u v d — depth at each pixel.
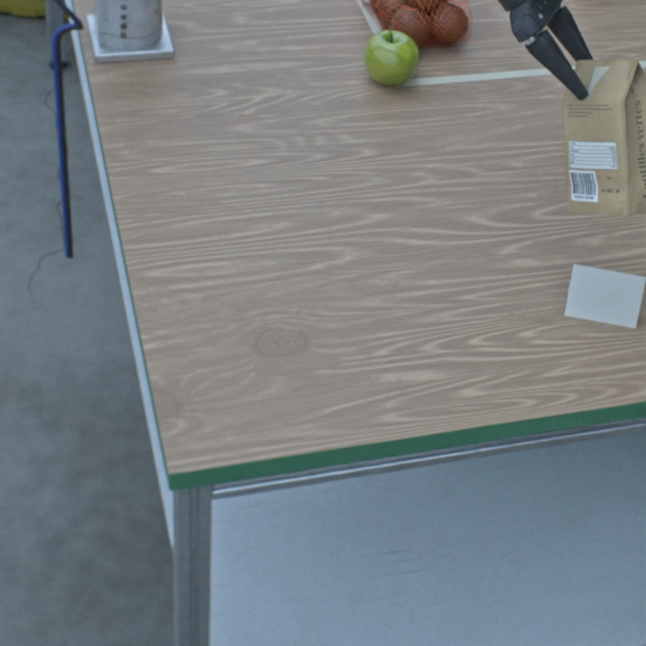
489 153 1.994
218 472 1.510
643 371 1.689
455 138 2.013
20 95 3.202
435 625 1.961
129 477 2.398
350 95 2.066
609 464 2.227
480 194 1.919
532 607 2.003
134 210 1.812
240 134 1.963
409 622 1.960
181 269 1.736
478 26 2.256
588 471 2.211
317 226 1.828
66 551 2.269
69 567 2.246
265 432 1.548
